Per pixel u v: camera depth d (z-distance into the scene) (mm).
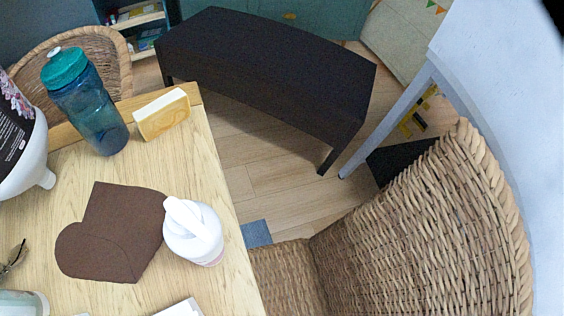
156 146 356
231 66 841
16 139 186
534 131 144
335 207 1096
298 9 1190
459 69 316
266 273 553
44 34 1056
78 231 300
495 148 282
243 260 293
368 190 1132
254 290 278
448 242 216
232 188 1130
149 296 273
